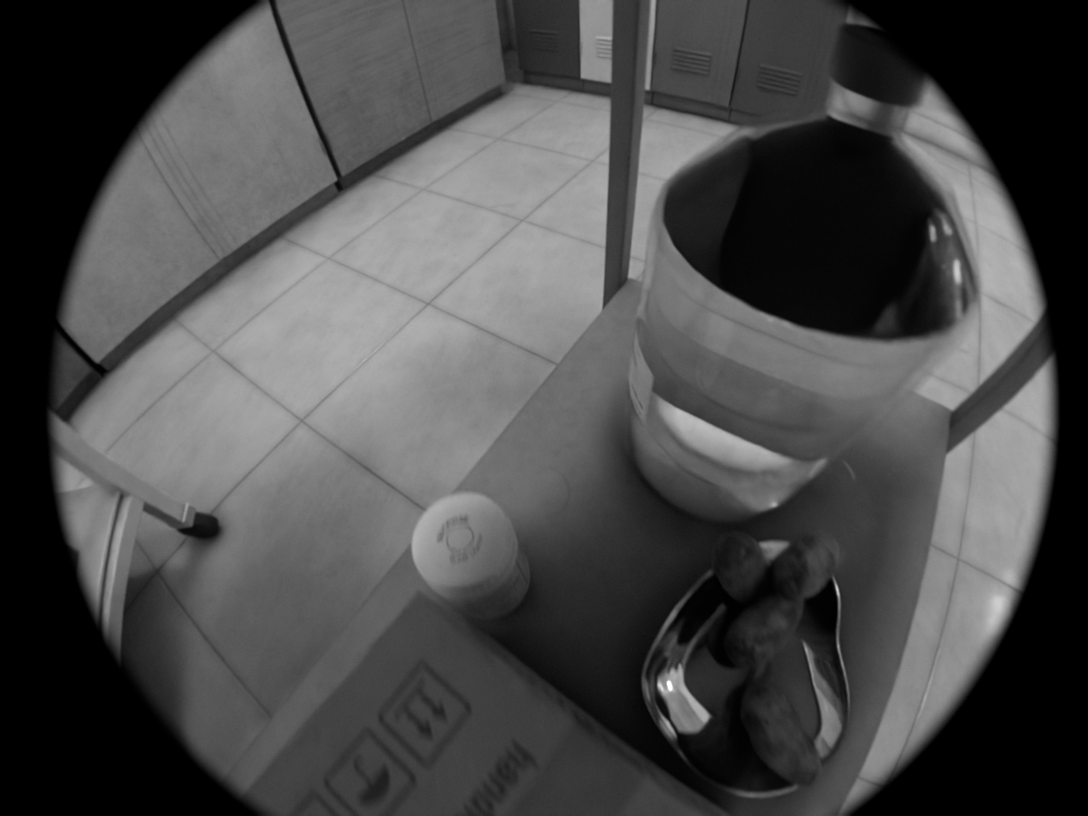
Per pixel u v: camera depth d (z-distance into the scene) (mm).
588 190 1309
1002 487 709
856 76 217
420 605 276
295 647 646
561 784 217
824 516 538
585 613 495
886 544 511
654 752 413
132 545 563
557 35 1611
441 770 223
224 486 815
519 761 225
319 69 1124
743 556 423
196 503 796
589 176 1356
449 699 245
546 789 216
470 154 1493
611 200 669
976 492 711
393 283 1119
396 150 1520
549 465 603
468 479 599
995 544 654
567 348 958
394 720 239
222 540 752
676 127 1534
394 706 243
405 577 529
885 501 542
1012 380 487
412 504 775
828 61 1192
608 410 648
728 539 436
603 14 1459
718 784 360
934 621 602
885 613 466
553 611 499
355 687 249
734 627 436
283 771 221
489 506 408
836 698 399
